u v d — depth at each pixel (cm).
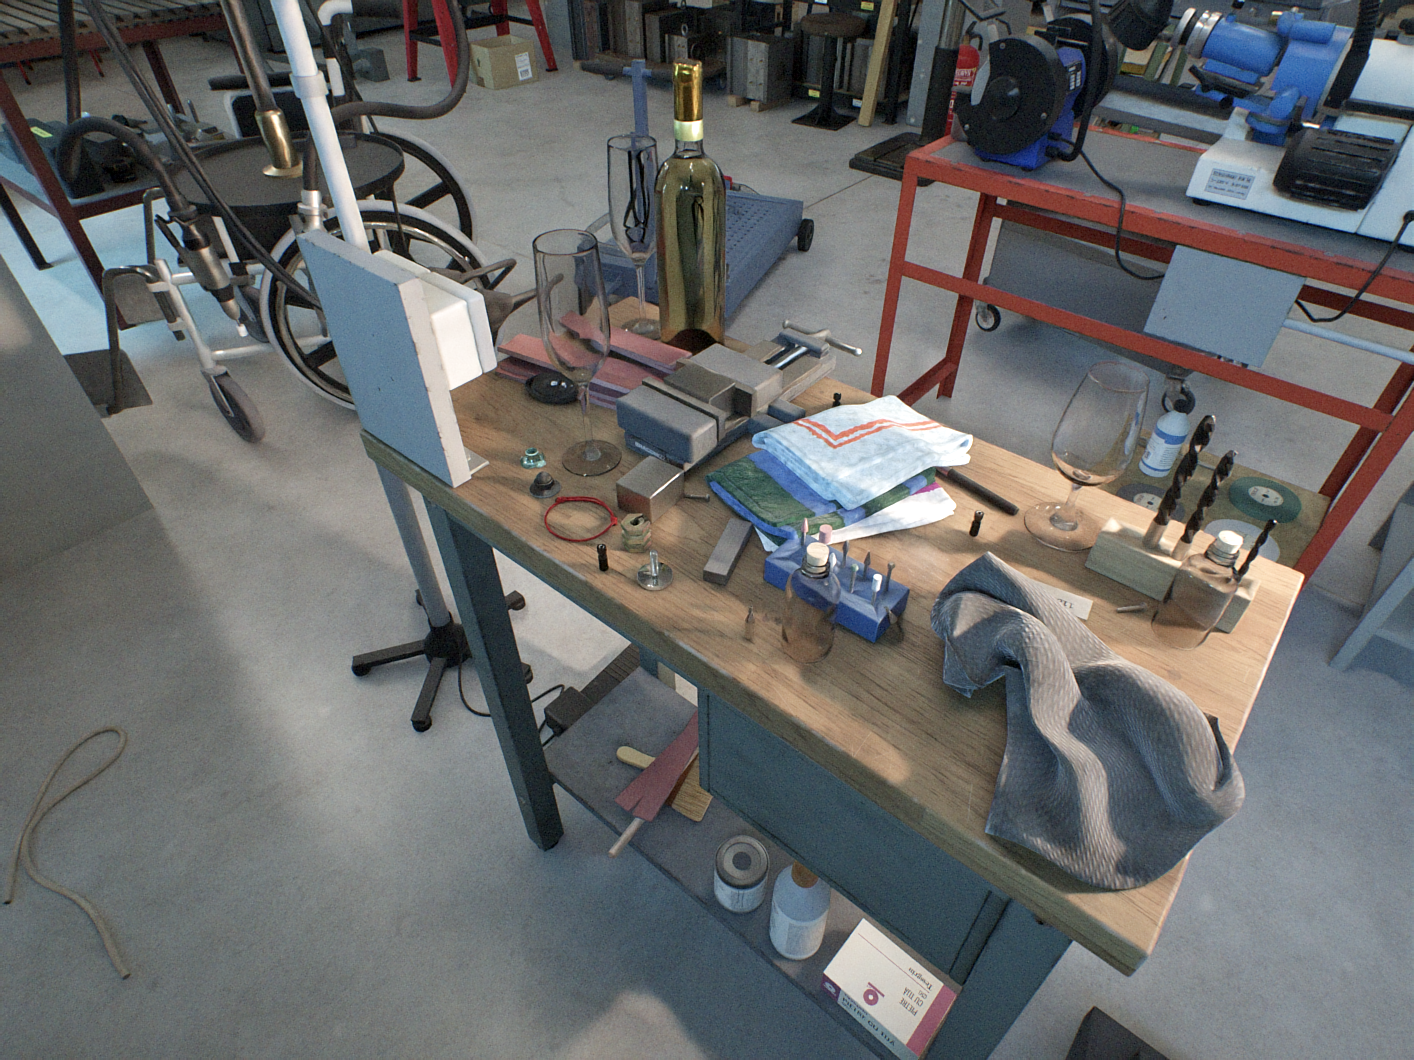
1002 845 50.5
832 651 61.8
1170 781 49.9
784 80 470.2
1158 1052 114.2
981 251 216.4
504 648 105.0
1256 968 127.3
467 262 211.2
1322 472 221.9
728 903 111.5
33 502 184.1
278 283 200.8
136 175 265.9
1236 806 48.5
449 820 143.8
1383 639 177.7
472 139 428.1
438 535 91.9
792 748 65.5
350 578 187.6
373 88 501.2
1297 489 195.0
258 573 188.5
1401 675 170.5
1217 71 144.8
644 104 229.7
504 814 144.7
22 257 314.9
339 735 156.4
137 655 170.4
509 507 73.8
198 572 188.6
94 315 280.4
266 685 165.0
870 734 56.4
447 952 127.5
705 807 123.4
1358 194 127.2
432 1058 116.9
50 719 158.6
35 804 144.3
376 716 159.7
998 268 262.2
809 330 94.8
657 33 481.6
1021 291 259.6
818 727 56.7
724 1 656.3
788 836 81.3
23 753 153.0
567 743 132.4
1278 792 149.9
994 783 53.7
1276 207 140.7
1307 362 265.8
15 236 329.8
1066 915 48.8
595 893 134.6
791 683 59.5
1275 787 150.7
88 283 298.7
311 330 273.8
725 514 73.4
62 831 141.6
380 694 163.6
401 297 62.9
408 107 97.5
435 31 509.4
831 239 335.2
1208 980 125.9
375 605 181.4
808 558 55.3
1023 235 250.6
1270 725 160.7
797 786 74.7
